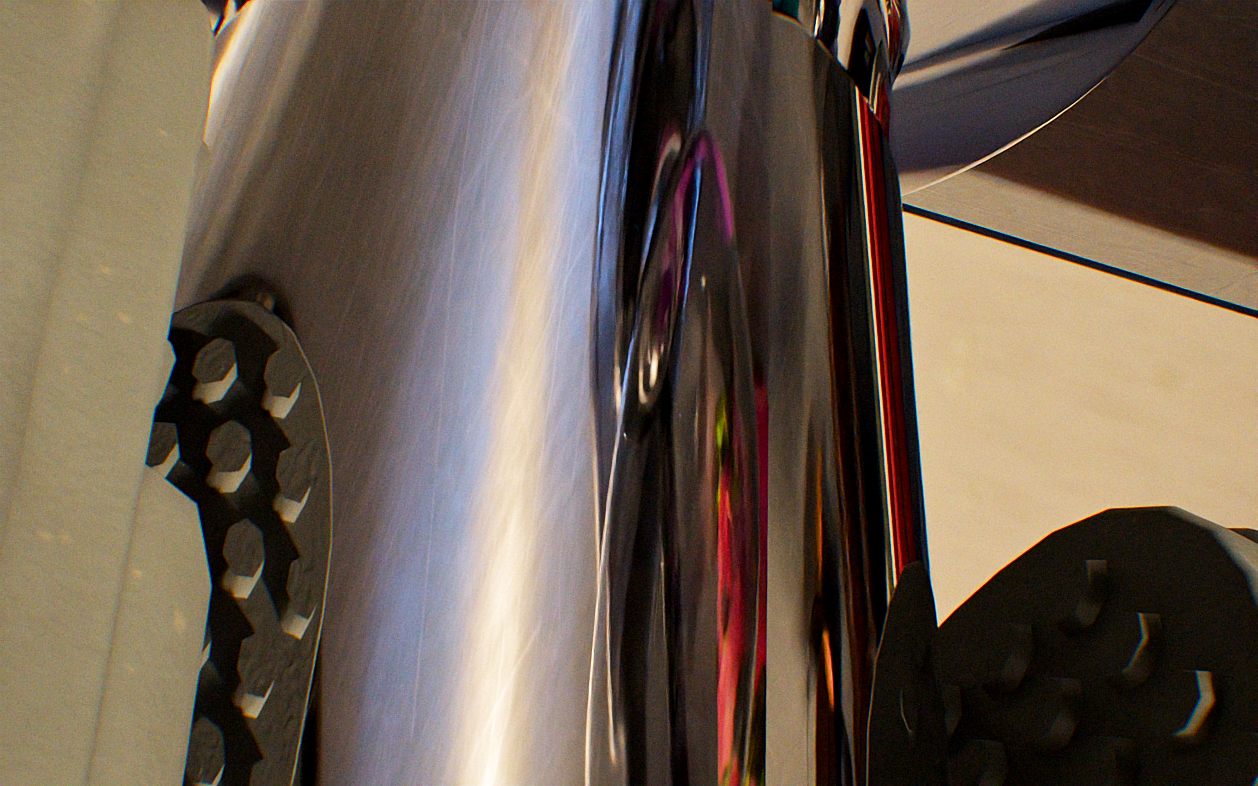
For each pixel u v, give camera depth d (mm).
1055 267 574
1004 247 567
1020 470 551
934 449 538
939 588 528
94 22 79
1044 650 107
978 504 541
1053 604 106
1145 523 105
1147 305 588
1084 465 562
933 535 531
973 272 559
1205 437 587
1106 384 574
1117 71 566
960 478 540
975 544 537
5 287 71
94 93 77
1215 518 582
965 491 540
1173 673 98
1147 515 105
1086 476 562
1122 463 570
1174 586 102
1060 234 559
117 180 76
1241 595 98
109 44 79
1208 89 582
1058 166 546
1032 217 551
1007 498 546
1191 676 97
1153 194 561
